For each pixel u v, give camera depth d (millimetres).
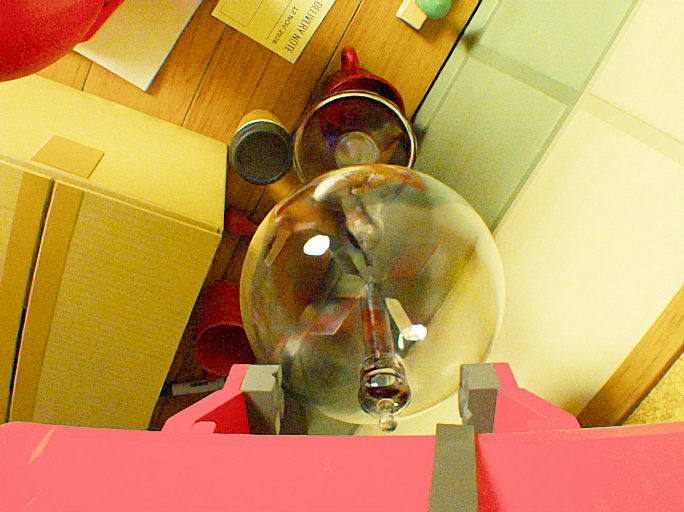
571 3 441
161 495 106
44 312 455
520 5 521
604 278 323
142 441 122
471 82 563
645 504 97
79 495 105
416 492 106
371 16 591
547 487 105
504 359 382
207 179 522
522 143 448
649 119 325
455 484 99
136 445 120
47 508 101
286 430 692
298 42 592
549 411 141
